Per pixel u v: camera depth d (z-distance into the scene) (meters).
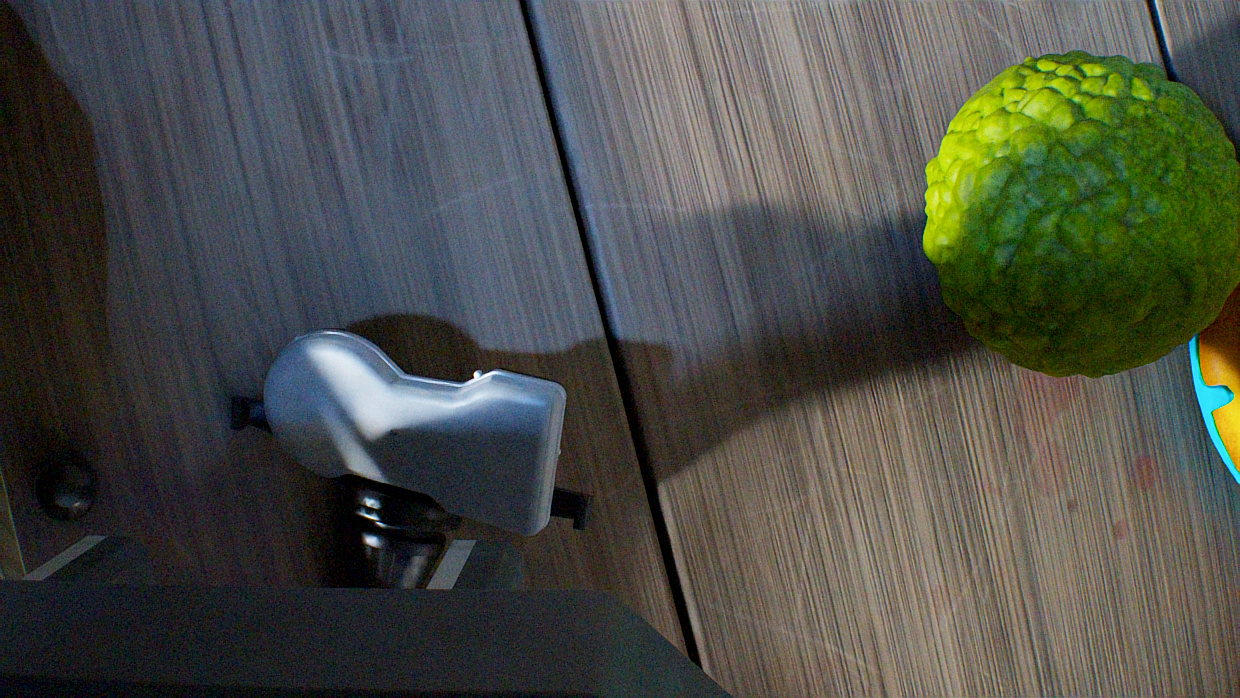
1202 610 0.308
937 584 0.287
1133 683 0.302
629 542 0.267
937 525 0.287
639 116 0.268
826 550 0.279
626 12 0.268
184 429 0.243
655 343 0.269
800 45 0.278
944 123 0.288
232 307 0.246
